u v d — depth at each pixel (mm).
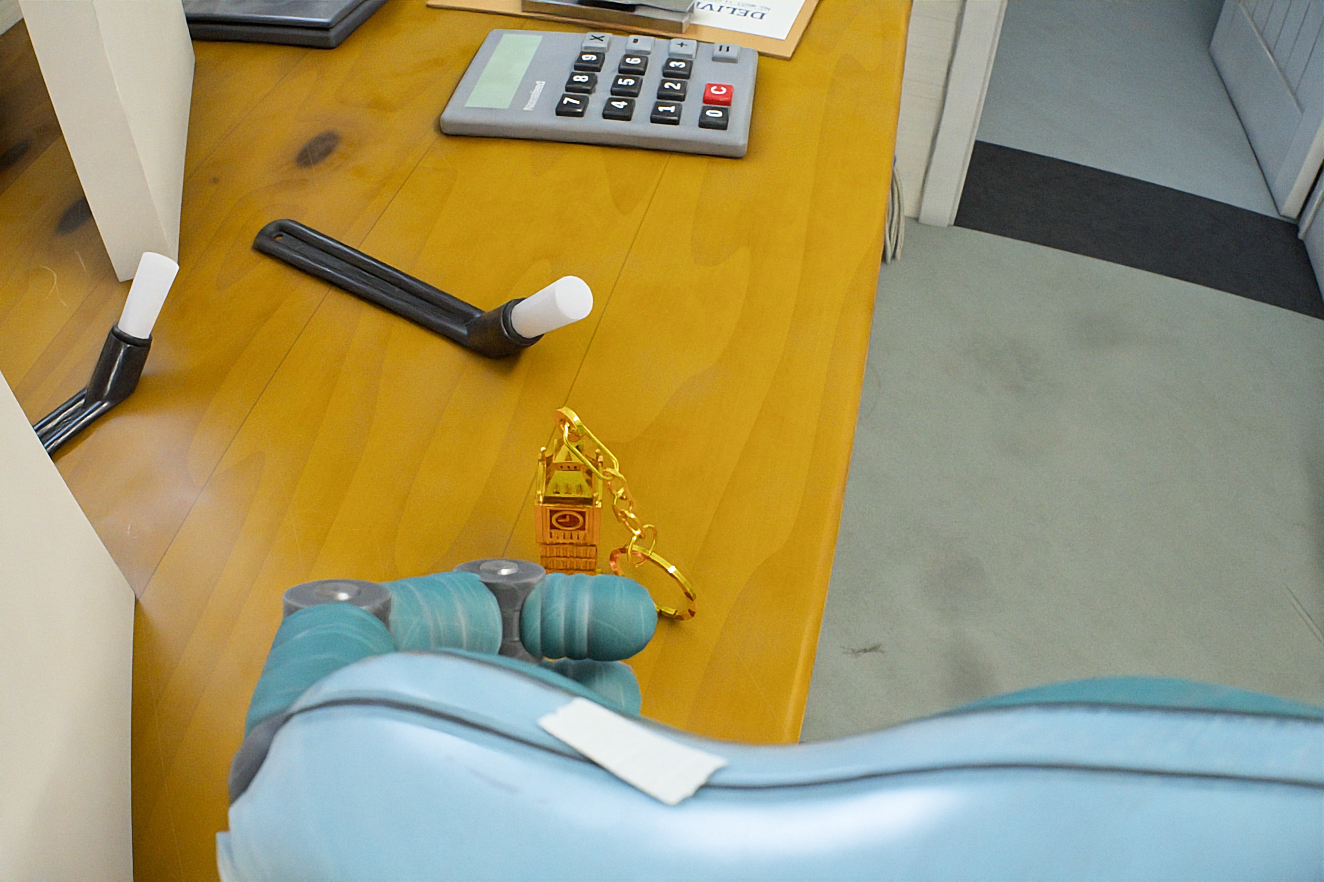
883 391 1626
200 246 446
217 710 304
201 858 273
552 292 357
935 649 1335
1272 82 2053
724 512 355
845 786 56
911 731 60
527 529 350
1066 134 2146
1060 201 1976
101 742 270
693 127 483
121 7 377
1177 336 1732
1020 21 2510
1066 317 1751
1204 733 51
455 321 410
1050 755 52
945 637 1347
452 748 66
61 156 502
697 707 309
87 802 249
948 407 1608
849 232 453
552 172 478
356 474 364
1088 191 2006
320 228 452
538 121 487
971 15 1552
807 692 317
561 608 129
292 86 536
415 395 388
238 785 77
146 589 331
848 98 528
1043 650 1332
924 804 52
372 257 431
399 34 572
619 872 58
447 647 121
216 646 318
